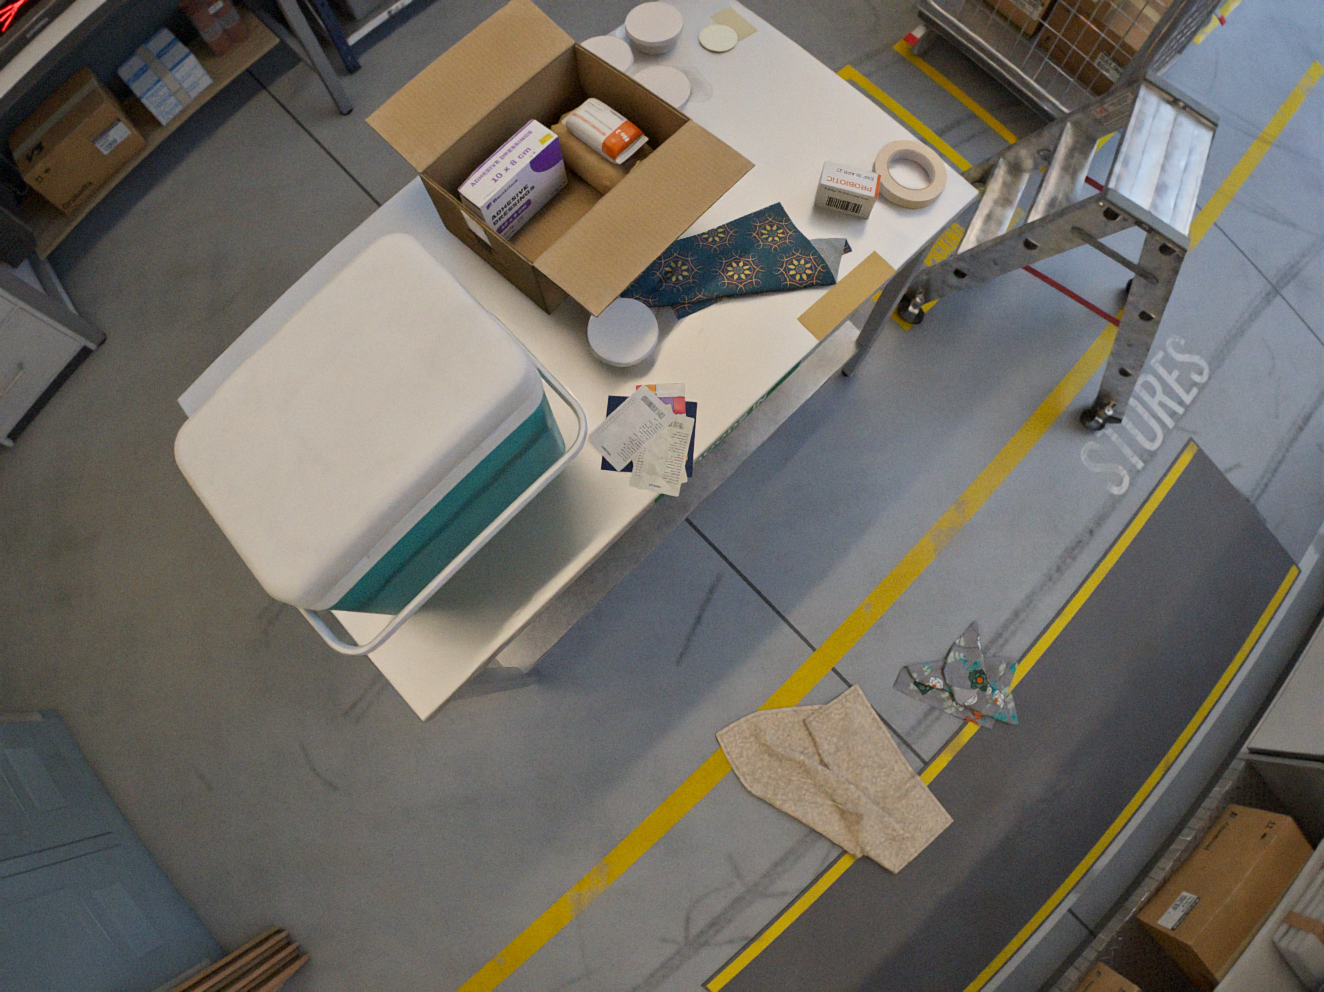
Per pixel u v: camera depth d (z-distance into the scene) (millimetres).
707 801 1859
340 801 1839
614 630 1930
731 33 1235
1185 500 2006
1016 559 1975
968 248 1815
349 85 2220
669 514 1754
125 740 1847
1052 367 2073
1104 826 1845
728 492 1995
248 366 766
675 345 1133
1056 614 1945
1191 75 2302
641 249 987
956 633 1939
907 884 1819
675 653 1922
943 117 2218
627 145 1075
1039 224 1505
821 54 2253
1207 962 1410
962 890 1816
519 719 1887
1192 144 1374
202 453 748
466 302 780
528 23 1033
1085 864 1826
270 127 2192
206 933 1742
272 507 739
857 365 1948
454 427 756
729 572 1959
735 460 1778
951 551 1976
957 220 2150
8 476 1975
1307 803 1598
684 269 1142
